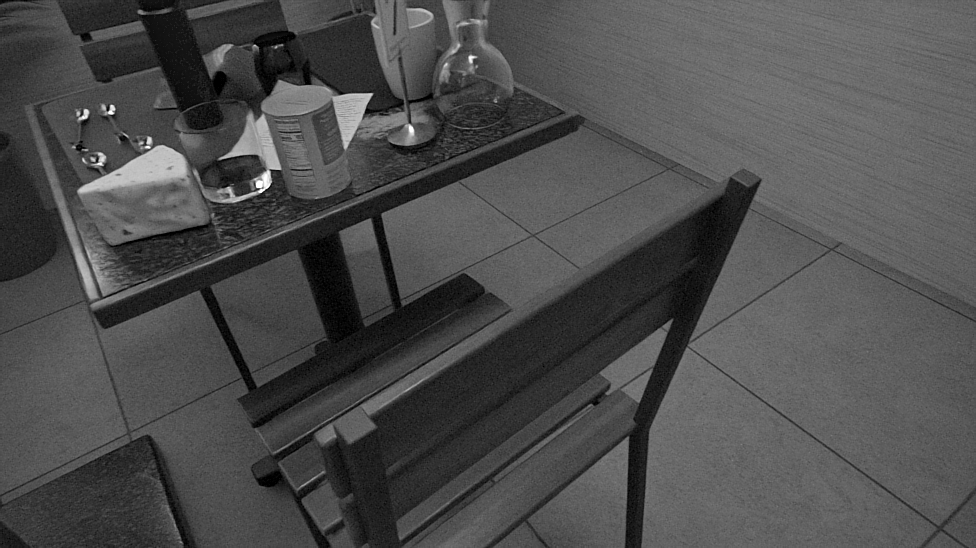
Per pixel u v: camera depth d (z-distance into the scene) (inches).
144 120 35.28
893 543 44.11
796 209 72.35
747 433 51.78
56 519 47.62
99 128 34.91
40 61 78.15
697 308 24.43
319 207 27.35
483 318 38.25
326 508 29.35
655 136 85.84
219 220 27.15
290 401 34.56
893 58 57.06
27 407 59.91
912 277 64.34
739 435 51.69
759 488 48.01
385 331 38.03
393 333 37.85
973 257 58.71
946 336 58.05
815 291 63.84
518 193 81.75
